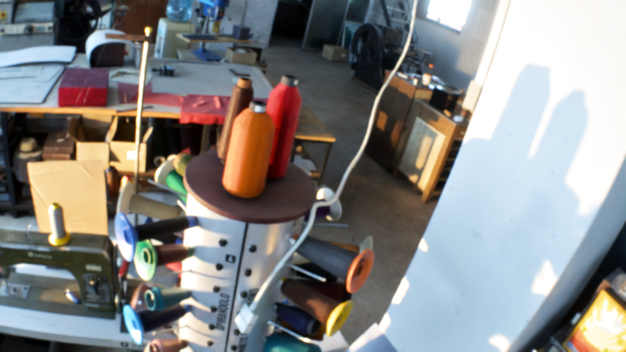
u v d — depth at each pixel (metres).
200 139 3.297
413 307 1.064
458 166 0.922
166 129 3.314
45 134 2.650
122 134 2.804
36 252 1.098
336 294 0.835
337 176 4.255
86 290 1.217
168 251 0.674
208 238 0.689
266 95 3.100
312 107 5.911
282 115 0.687
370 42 7.315
